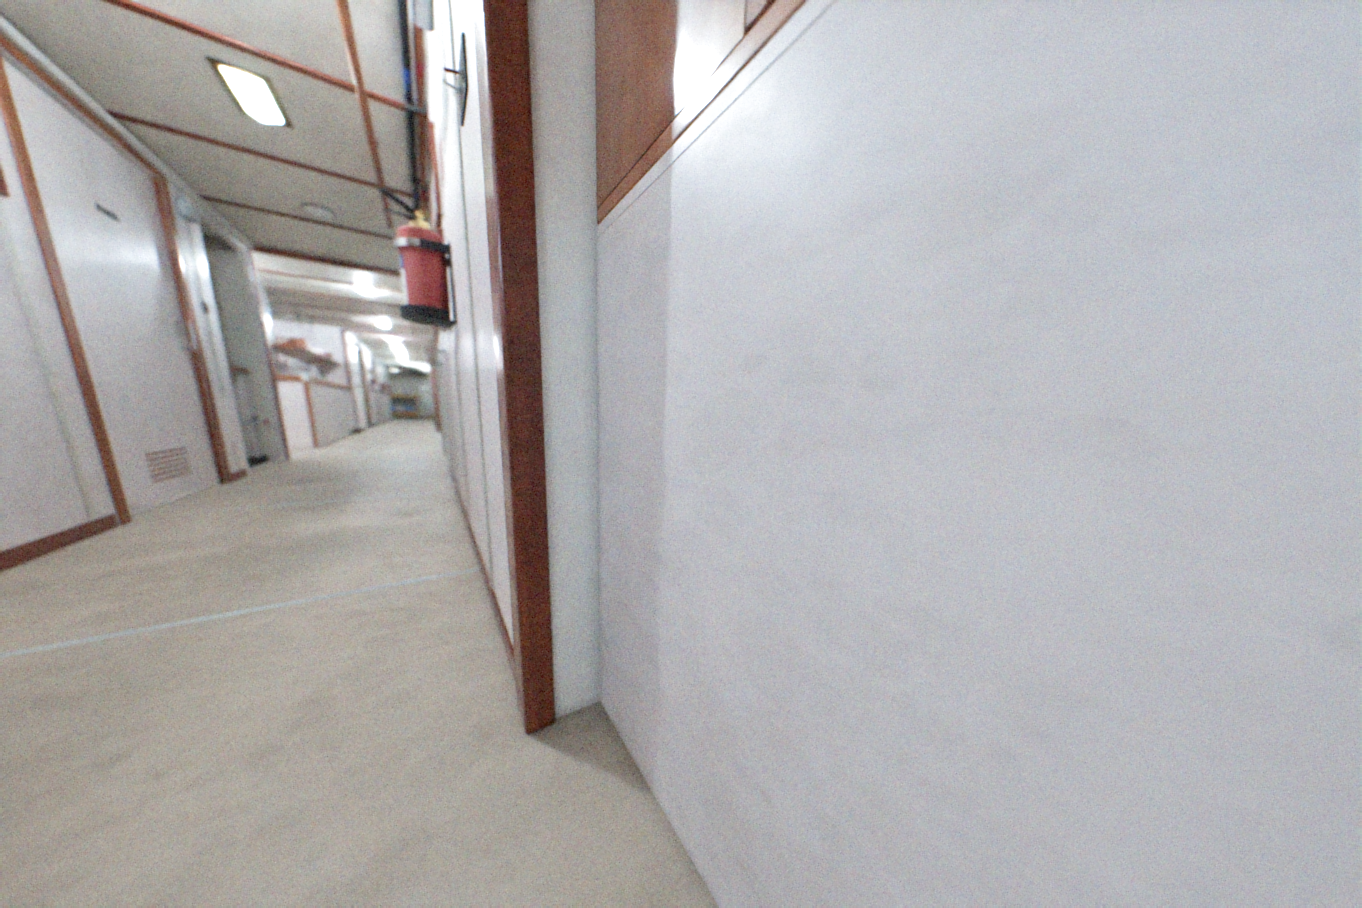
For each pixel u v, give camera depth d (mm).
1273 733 106
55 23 1146
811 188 213
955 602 170
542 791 466
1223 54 104
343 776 478
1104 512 129
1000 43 141
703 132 286
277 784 466
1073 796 142
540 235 438
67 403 1239
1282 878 107
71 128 1390
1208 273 108
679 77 306
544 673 538
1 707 569
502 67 381
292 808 439
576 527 533
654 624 424
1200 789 117
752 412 267
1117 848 133
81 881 368
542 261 444
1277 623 104
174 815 428
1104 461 128
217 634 760
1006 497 151
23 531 1071
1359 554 94
